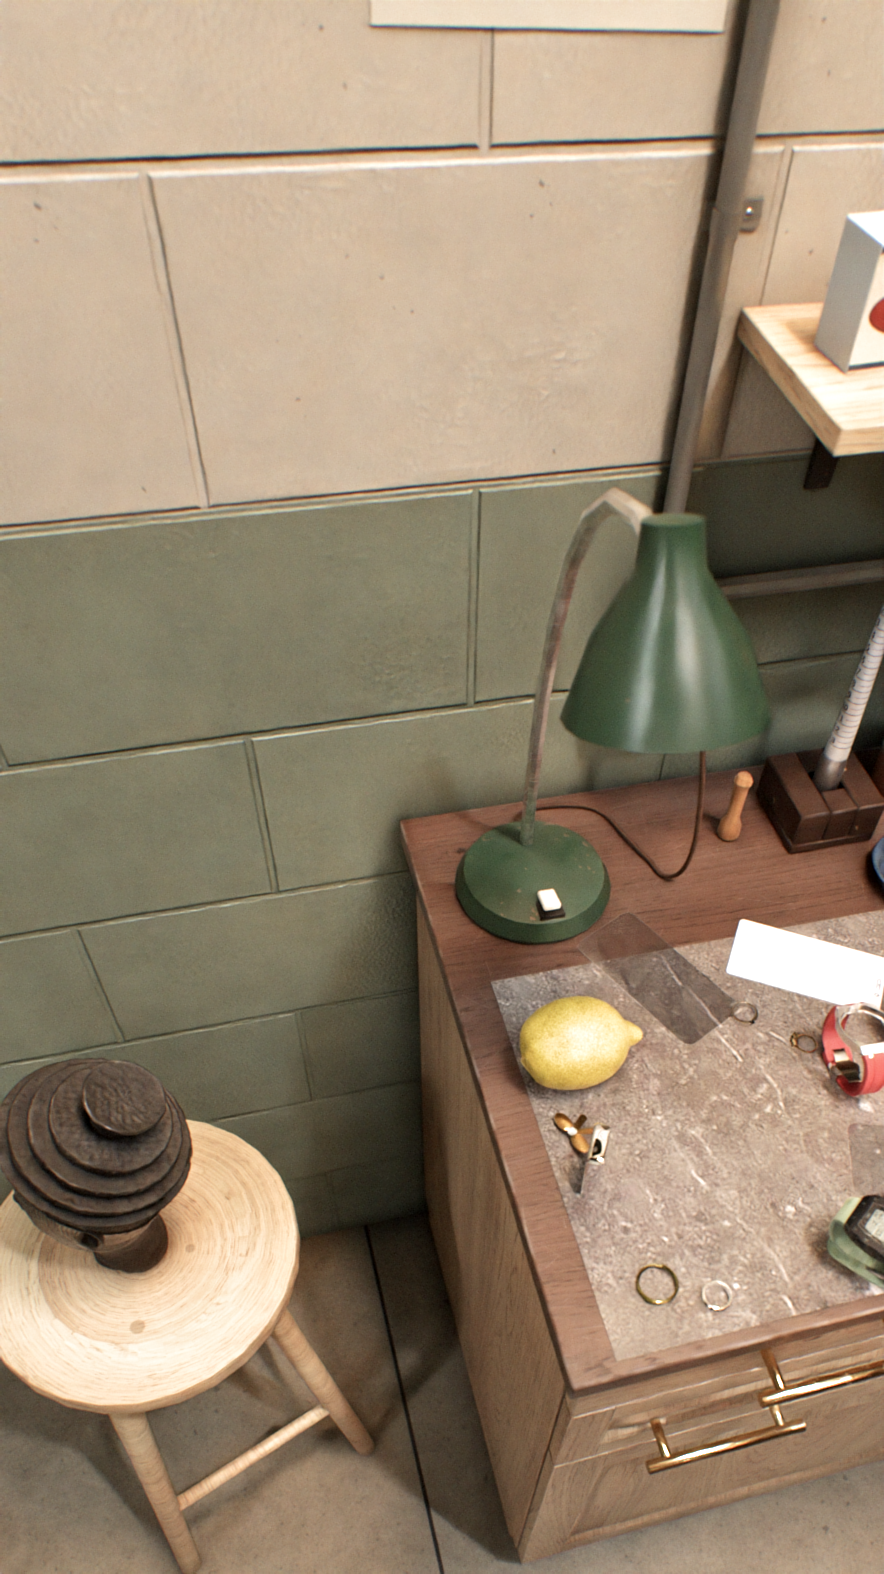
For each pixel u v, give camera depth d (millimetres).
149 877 1073
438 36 617
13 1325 1070
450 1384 1684
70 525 781
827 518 943
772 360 754
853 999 984
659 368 801
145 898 1094
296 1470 1603
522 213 698
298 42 603
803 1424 986
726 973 997
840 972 1004
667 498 871
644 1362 794
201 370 723
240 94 615
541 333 760
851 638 1061
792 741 1156
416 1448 1631
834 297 721
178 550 816
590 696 613
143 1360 1058
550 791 1122
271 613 878
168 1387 1045
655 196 710
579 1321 809
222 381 731
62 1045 1244
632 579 597
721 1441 976
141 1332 1073
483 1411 1544
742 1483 1418
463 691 991
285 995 1277
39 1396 1643
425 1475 1608
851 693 986
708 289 747
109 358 703
